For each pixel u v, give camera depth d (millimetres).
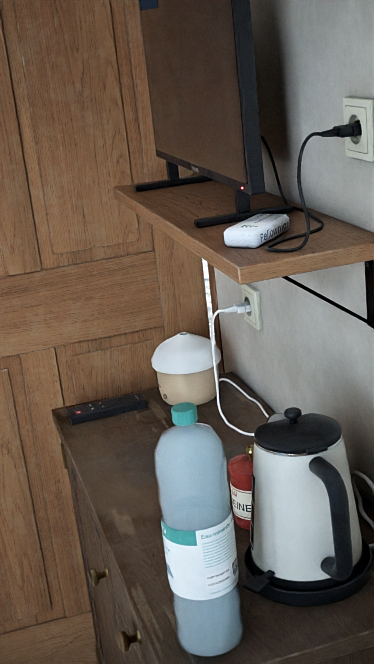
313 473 1171
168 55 1612
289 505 1193
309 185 1448
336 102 1299
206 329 2155
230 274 1195
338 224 1326
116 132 1966
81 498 1830
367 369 1371
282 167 1544
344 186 1327
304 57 1374
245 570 1277
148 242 2062
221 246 1274
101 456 1710
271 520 1213
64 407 1954
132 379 2138
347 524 1130
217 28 1337
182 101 1583
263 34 1511
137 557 1371
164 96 1690
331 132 1220
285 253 1200
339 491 1120
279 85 1488
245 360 1957
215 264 1253
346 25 1225
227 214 1418
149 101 1966
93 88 1926
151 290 2088
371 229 1270
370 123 1195
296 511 1192
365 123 1205
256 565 1260
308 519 1192
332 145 1339
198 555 1081
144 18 1720
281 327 1700
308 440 1186
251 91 1295
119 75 1940
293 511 1193
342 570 1147
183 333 1906
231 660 1128
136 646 1406
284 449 1178
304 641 1148
